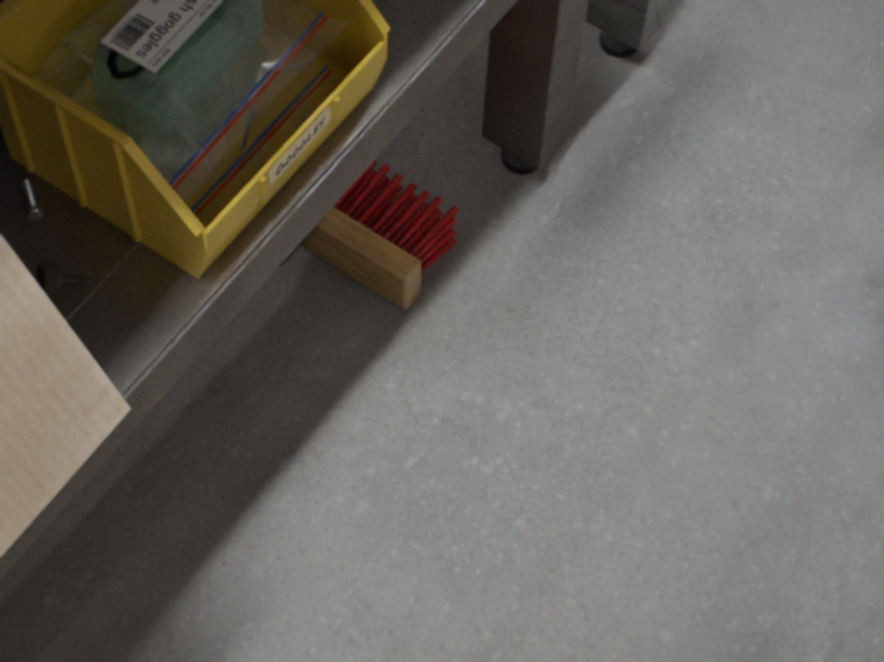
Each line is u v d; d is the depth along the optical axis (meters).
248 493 1.519
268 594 1.474
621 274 1.638
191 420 1.552
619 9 1.690
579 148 1.706
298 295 1.617
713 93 1.744
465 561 1.494
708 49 1.771
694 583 1.489
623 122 1.723
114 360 1.132
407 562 1.492
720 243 1.657
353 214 1.615
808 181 1.695
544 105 1.562
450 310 1.614
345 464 1.535
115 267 1.166
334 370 1.580
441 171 1.689
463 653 1.454
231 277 1.165
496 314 1.613
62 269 1.164
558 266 1.640
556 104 1.576
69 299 1.153
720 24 1.787
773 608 1.480
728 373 1.589
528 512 1.517
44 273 1.134
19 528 0.932
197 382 1.570
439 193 1.676
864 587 1.491
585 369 1.587
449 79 1.743
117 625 1.457
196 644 1.451
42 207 1.188
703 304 1.624
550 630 1.465
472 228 1.658
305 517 1.509
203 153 1.134
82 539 1.494
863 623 1.475
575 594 1.482
